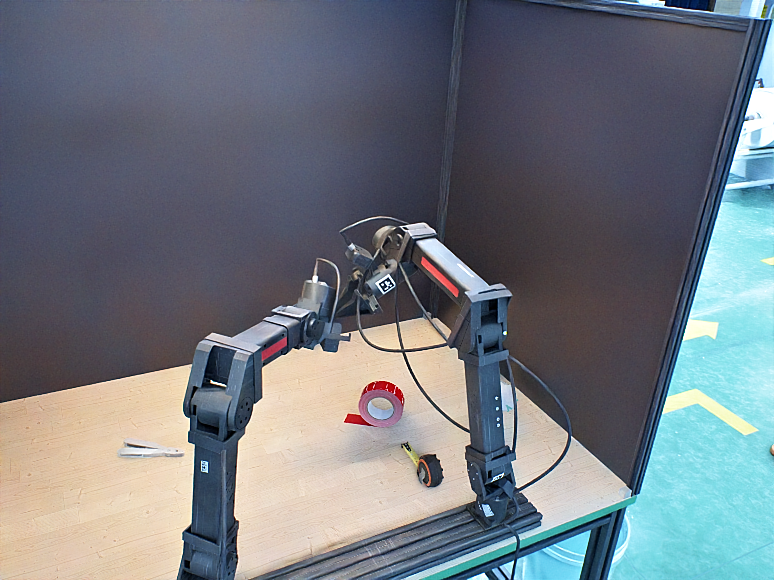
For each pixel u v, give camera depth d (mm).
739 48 1109
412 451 1551
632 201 1360
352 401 1727
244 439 1574
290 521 1358
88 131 1486
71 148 1485
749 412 3149
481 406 1268
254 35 1559
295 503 1403
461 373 1869
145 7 1436
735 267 4669
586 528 1460
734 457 2854
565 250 1559
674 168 1258
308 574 1209
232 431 1028
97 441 1542
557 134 1521
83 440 1543
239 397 986
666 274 1314
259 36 1565
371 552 1260
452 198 1951
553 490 1477
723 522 2516
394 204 1920
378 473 1495
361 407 1623
